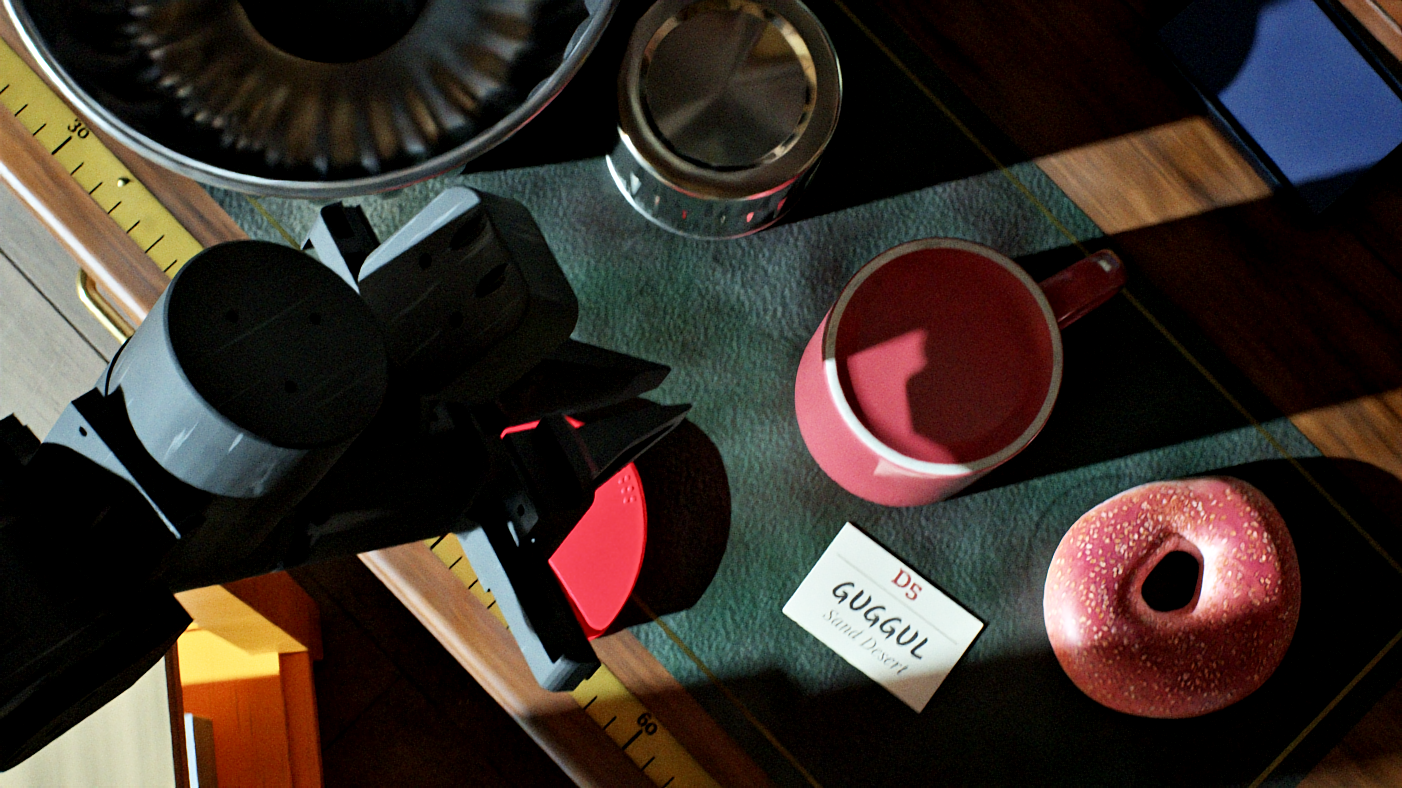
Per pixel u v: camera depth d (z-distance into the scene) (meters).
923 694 0.997
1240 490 0.999
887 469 0.927
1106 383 1.020
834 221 1.022
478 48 1.021
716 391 1.010
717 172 0.953
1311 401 1.024
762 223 1.008
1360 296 1.031
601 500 0.989
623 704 0.991
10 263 1.904
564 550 0.986
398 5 0.986
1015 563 1.008
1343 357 1.027
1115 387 1.020
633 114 0.954
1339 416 1.024
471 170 1.016
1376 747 1.006
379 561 0.995
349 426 0.702
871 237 1.022
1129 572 0.986
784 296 1.017
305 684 1.736
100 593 0.734
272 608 1.472
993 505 1.010
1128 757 1.000
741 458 1.007
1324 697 1.008
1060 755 0.998
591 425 0.839
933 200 1.026
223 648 1.725
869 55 1.033
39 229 1.910
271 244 0.718
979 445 0.916
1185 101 1.038
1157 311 1.025
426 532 0.806
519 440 0.807
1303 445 1.021
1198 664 0.978
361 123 1.014
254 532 0.735
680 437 1.007
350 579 1.887
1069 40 1.039
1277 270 1.031
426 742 1.874
